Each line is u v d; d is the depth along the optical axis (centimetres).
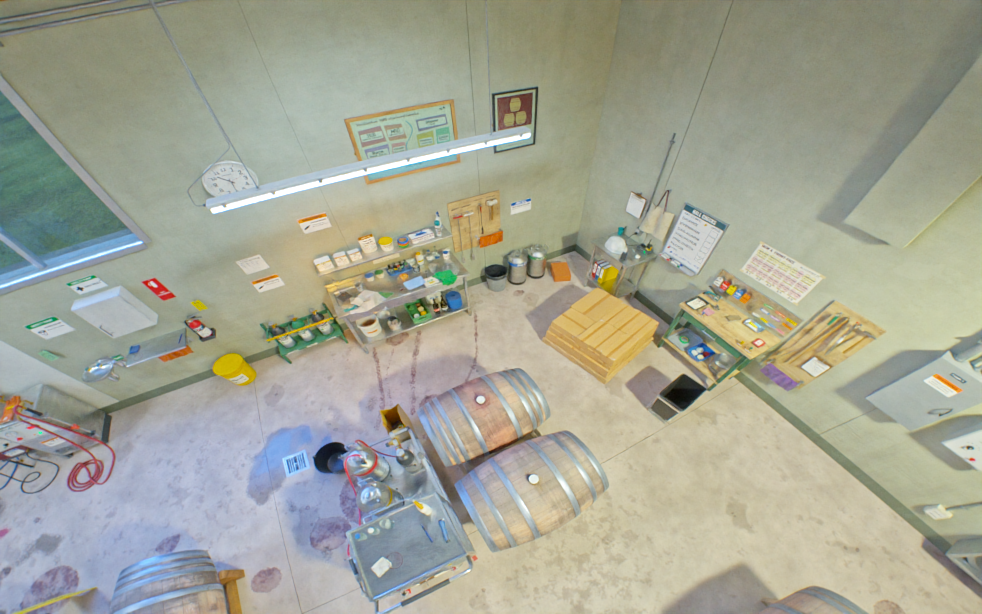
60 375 310.0
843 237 239.6
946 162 169.6
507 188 405.0
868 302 242.1
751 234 300.6
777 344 323.3
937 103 167.6
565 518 232.6
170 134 227.4
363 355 425.9
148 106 210.1
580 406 370.5
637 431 348.4
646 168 367.1
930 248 198.3
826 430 311.8
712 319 337.4
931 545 256.0
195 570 222.6
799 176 247.5
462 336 442.7
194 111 224.9
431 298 446.8
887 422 260.3
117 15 171.4
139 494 308.5
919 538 260.9
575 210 487.1
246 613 244.5
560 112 360.6
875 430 271.1
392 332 423.7
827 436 313.1
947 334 206.5
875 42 177.1
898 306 226.1
